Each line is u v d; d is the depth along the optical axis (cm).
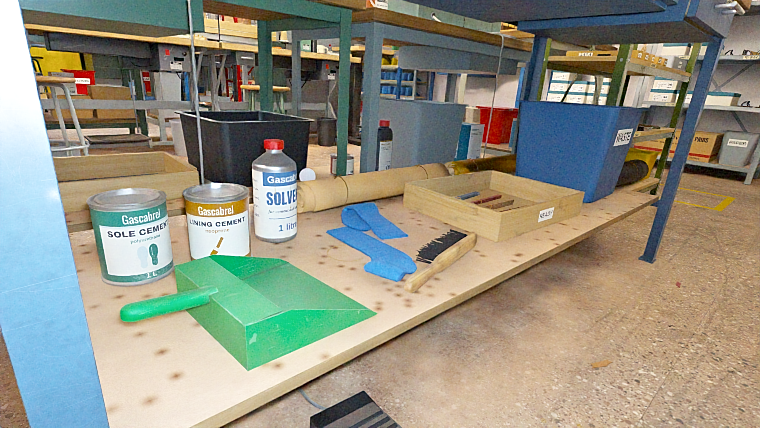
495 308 110.3
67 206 92.8
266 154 79.6
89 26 105.5
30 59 20.7
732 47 331.5
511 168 162.1
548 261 143.4
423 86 576.7
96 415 28.1
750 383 86.8
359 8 114.9
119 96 299.1
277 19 145.7
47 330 24.6
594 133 121.8
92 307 57.3
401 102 167.5
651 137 204.0
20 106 21.0
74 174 118.8
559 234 99.1
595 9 85.4
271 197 79.6
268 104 162.0
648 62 169.2
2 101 20.5
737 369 91.2
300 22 135.8
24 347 24.1
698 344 99.7
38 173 22.2
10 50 20.1
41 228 23.0
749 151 305.3
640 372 88.1
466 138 202.1
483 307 110.4
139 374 45.3
